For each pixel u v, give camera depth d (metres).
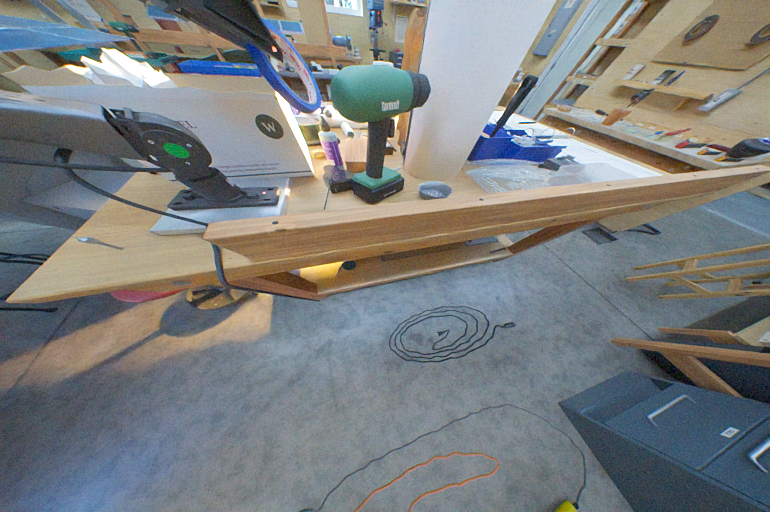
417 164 0.409
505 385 0.853
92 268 0.229
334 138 0.364
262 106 0.268
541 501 0.640
